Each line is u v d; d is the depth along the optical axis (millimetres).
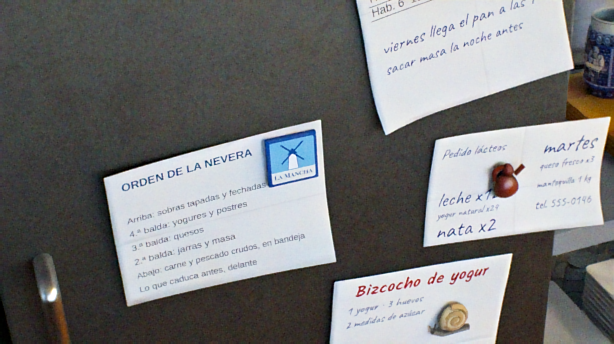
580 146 1098
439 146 1030
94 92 883
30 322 969
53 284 906
